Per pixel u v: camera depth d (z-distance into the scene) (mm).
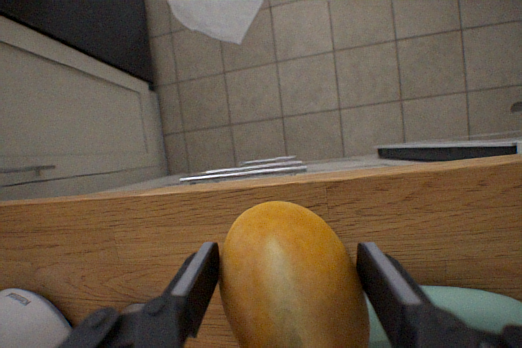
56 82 589
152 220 195
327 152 1021
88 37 687
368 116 970
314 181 163
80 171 632
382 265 77
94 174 699
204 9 1064
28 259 235
